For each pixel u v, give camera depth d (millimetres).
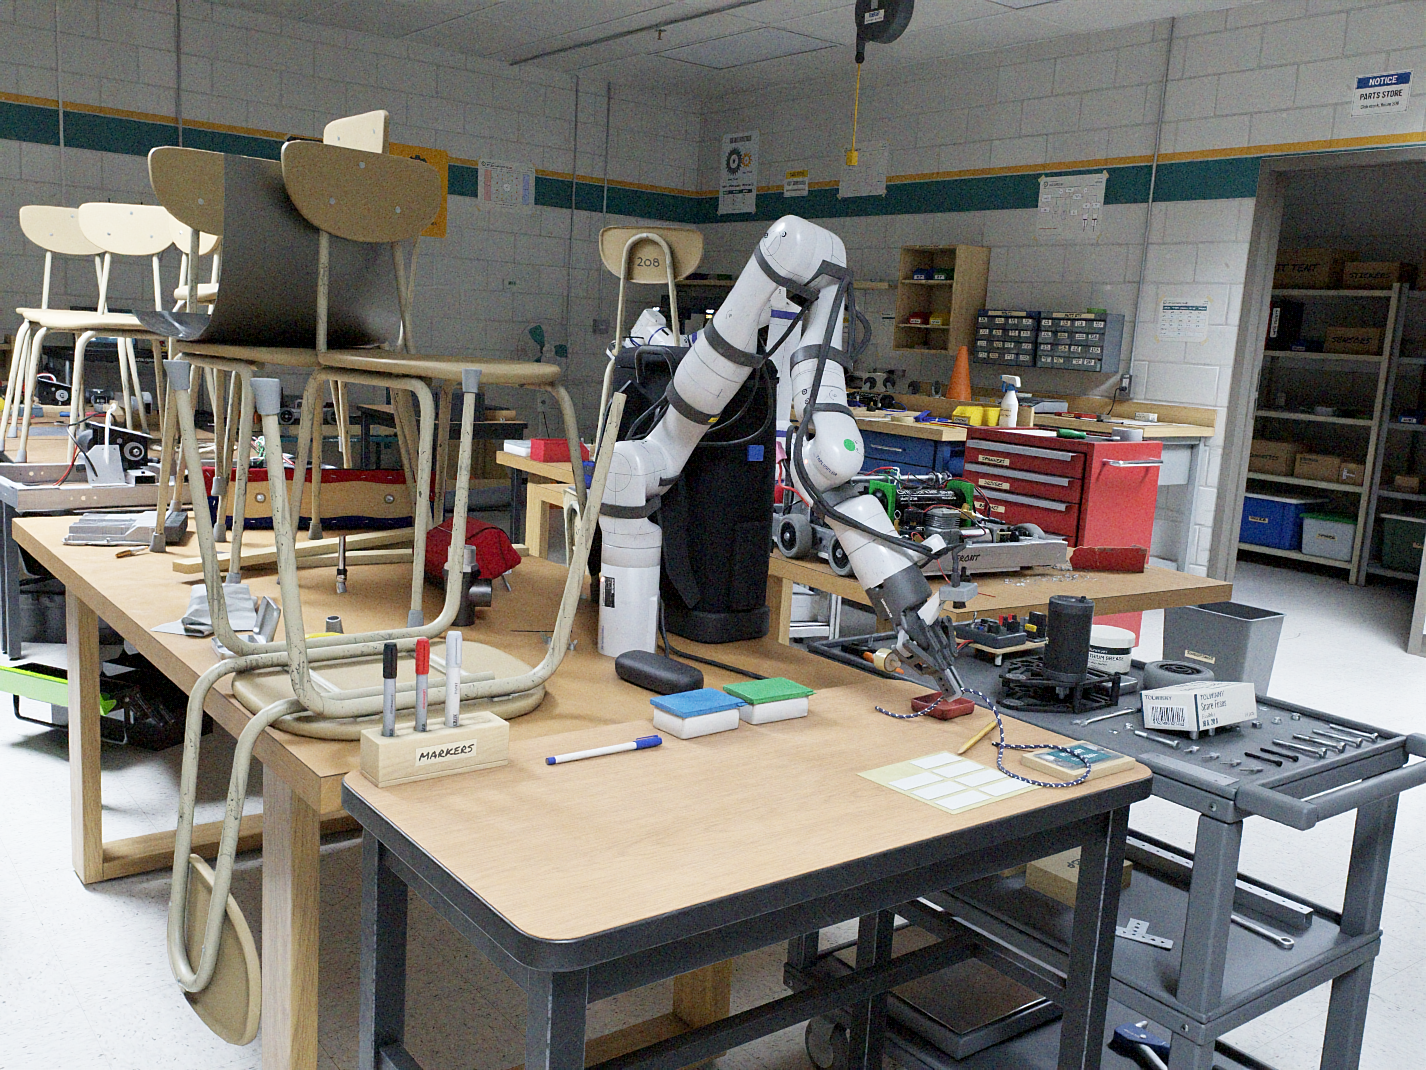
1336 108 5773
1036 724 1719
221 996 1540
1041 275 7105
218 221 2534
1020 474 4726
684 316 8856
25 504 2899
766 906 1142
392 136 8110
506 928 1043
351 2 7116
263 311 2295
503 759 1395
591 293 9181
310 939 1678
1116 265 6719
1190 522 6376
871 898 1276
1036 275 7132
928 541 1580
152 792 3231
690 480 2053
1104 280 6783
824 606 5889
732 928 1166
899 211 7938
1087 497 4563
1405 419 7061
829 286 1732
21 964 2383
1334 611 6500
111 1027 2196
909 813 1328
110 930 2526
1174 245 6445
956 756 1516
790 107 8694
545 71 8673
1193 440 6279
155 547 2531
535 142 8716
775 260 1709
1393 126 5582
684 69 8394
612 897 1094
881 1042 1882
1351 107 5715
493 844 1188
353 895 2731
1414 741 1736
